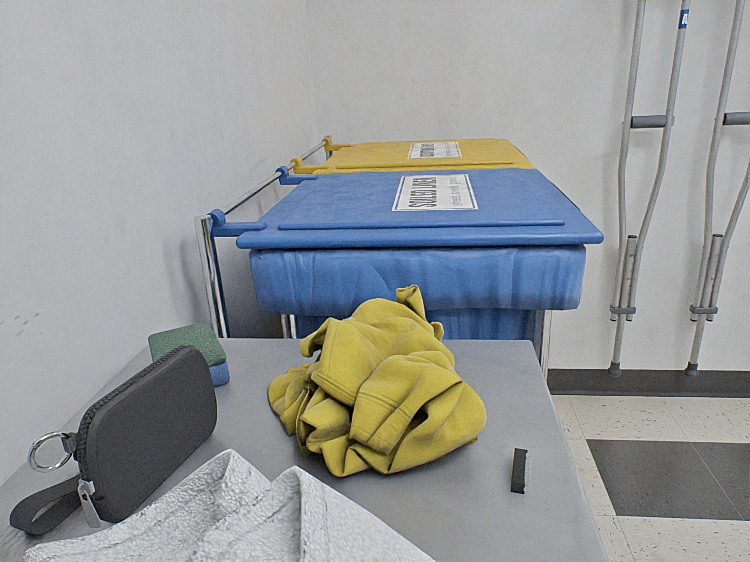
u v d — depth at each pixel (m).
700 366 1.791
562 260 0.656
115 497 0.361
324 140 1.467
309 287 0.701
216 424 0.476
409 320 0.507
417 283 0.685
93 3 0.562
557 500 0.376
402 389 0.396
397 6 1.484
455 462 0.416
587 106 1.530
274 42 1.199
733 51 1.382
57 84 0.508
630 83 1.435
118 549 0.280
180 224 0.751
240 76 0.987
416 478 0.402
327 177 1.016
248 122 1.028
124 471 0.365
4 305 0.444
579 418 1.743
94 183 0.562
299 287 0.703
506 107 1.552
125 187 0.618
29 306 0.471
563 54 1.487
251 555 0.226
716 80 1.474
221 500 0.266
